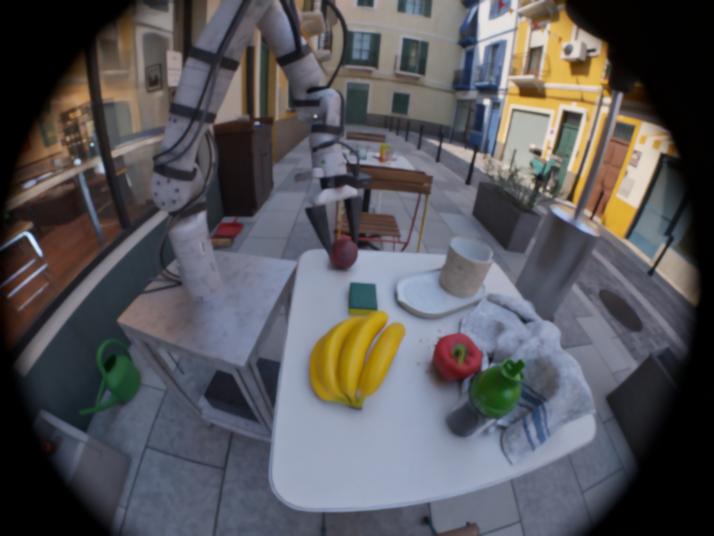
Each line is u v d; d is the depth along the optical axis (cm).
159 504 57.2
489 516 63.8
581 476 67.7
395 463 29.0
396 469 28.2
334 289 57.5
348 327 40.2
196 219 46.7
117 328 104.0
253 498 69.5
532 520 58.1
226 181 226.1
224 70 29.3
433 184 403.9
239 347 47.4
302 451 29.7
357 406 33.9
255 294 60.1
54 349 60.0
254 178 226.7
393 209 291.1
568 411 26.6
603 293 192.5
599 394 102.9
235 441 87.3
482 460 28.4
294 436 31.3
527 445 27.4
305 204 284.5
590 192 105.0
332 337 37.7
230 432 90.1
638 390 76.9
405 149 702.4
